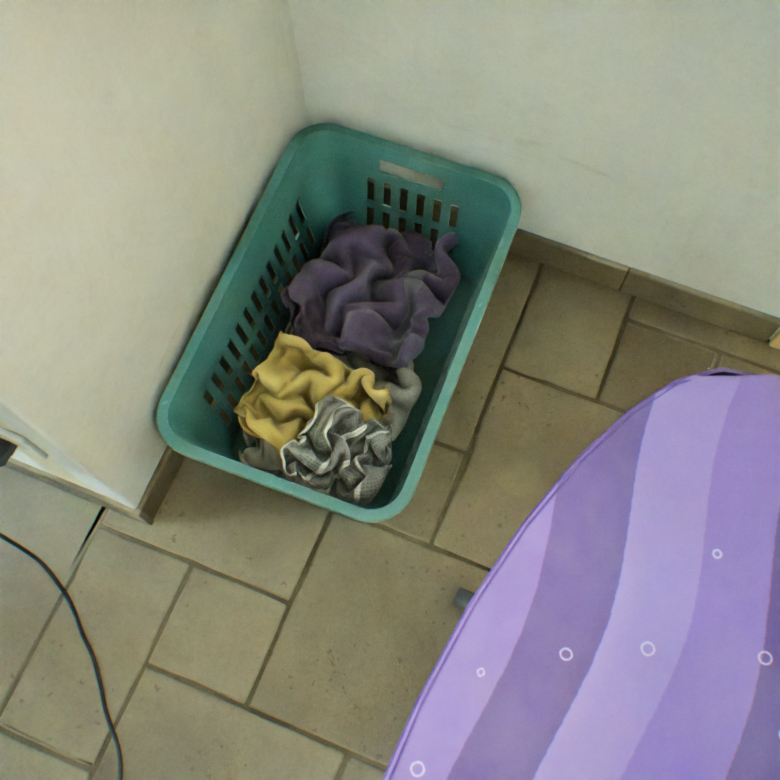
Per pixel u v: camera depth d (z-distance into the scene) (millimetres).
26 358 1008
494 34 1232
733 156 1267
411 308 1548
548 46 1214
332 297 1525
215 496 1565
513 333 1664
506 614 716
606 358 1645
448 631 1487
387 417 1479
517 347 1653
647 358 1644
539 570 727
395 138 1540
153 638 1487
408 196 1572
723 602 715
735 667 699
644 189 1407
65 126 921
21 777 1418
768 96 1146
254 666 1471
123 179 1067
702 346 1653
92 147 982
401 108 1459
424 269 1618
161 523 1550
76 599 1508
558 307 1679
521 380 1632
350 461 1385
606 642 706
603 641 706
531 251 1680
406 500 1295
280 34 1346
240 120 1321
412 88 1403
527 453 1586
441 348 1650
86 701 1455
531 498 1560
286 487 1302
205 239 1356
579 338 1658
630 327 1665
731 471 750
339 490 1354
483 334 1662
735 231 1414
